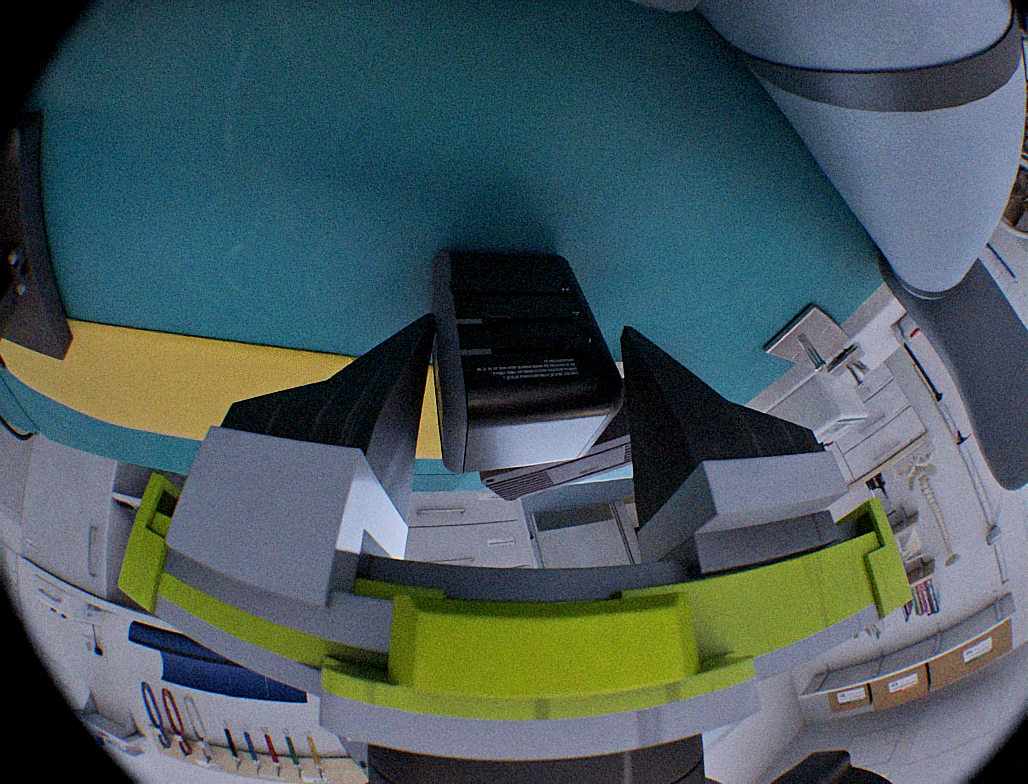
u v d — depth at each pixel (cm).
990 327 11.5
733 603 5.2
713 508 5.6
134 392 12.3
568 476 26.1
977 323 12.4
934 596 92.6
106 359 9.6
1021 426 9.3
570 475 26.0
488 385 9.7
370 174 10.2
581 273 16.7
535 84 9.3
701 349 25.4
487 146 10.7
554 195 13.0
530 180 12.2
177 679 38.0
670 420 7.8
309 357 15.7
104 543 38.0
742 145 12.4
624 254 16.3
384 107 8.5
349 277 13.2
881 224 8.9
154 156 5.6
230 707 49.2
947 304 14.3
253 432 5.6
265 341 14.1
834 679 127.9
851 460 150.3
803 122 6.7
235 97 6.0
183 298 10.4
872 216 8.9
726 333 24.5
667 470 7.7
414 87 8.3
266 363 15.0
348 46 6.5
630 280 17.8
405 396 8.3
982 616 59.0
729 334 24.8
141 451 16.6
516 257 13.7
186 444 18.0
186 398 14.6
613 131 11.2
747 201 15.0
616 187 13.2
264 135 7.5
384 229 12.1
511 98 9.5
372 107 8.4
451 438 10.1
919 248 8.5
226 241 9.7
